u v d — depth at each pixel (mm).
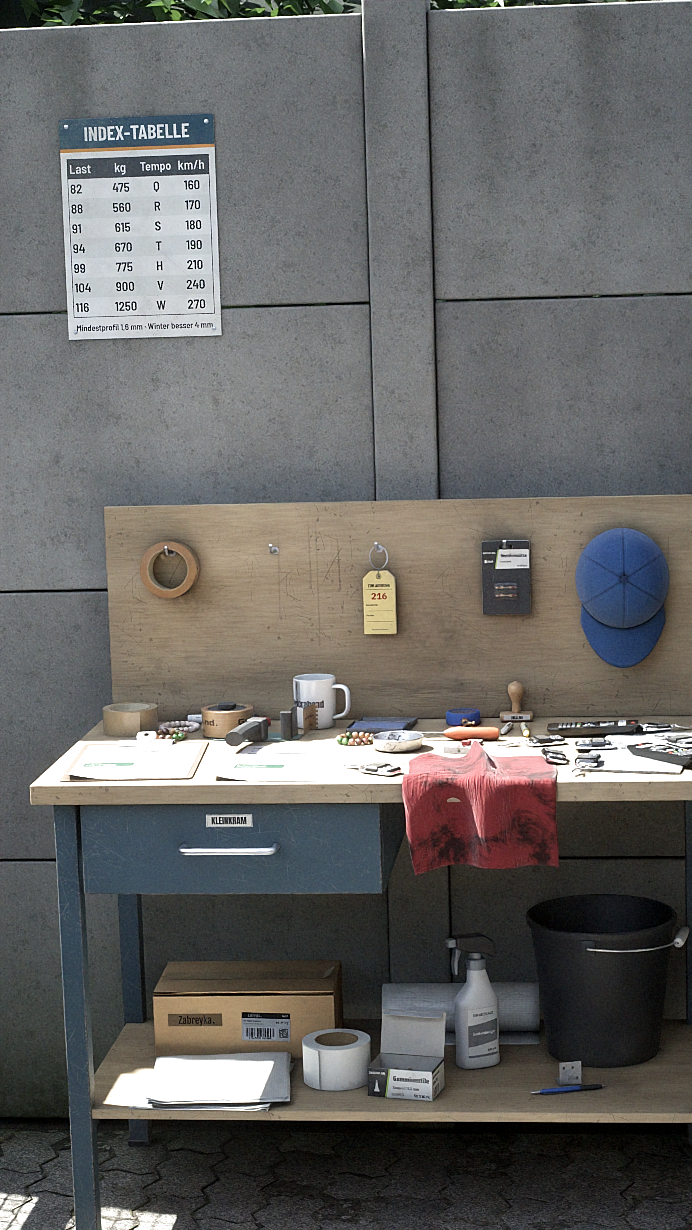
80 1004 4156
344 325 4542
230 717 4404
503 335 4513
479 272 4500
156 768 4153
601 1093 4187
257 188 4521
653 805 4616
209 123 4509
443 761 4139
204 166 4522
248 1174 4543
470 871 4674
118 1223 4322
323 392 4565
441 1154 4612
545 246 4480
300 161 4505
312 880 4064
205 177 4524
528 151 4457
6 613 4695
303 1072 4303
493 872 4669
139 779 4076
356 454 4576
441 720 4533
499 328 4512
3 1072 4839
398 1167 4550
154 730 4493
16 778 4743
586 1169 4508
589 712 4521
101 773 4125
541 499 4471
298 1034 4424
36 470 4646
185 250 4549
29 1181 4535
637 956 4273
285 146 4503
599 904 4512
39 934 4787
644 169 4440
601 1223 4253
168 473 4620
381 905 4703
